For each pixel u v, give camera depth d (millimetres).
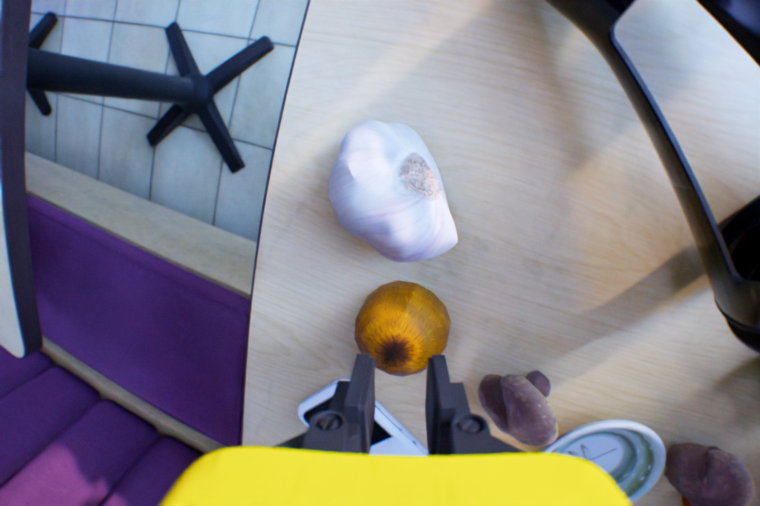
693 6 136
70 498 515
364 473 67
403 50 173
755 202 151
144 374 717
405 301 189
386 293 196
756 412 186
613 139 164
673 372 191
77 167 1146
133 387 743
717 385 187
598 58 155
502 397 190
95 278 661
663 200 166
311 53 182
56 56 489
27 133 1163
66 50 1018
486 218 190
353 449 106
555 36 156
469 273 200
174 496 58
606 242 179
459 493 61
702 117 150
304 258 217
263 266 224
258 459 70
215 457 69
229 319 614
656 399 198
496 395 192
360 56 178
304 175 202
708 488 172
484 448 92
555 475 64
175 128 1015
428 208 149
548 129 170
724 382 185
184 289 622
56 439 603
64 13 978
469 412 117
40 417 621
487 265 196
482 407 206
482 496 60
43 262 696
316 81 186
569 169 174
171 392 712
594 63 156
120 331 696
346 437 101
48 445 590
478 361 214
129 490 573
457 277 202
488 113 174
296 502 59
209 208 1067
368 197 147
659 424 202
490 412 197
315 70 184
